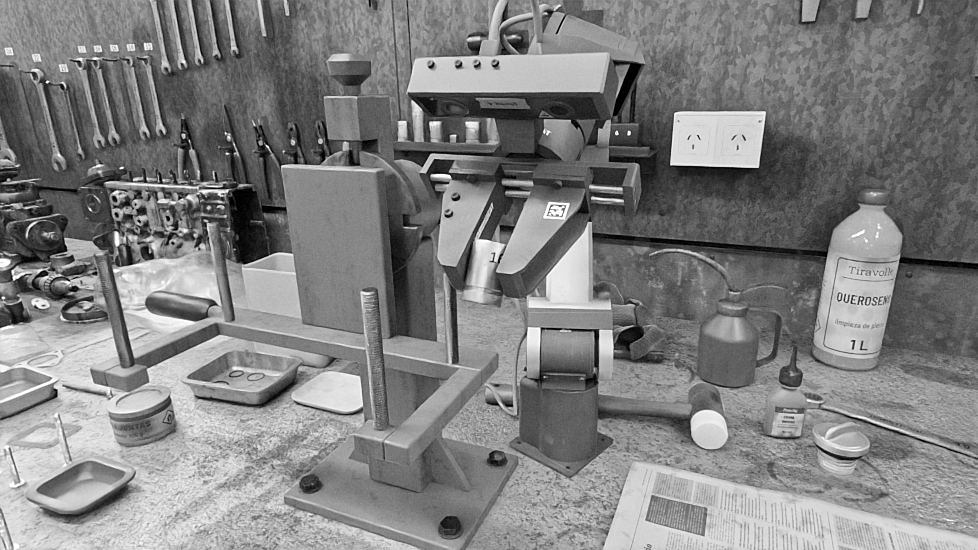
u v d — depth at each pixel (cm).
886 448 66.8
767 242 92.5
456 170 38.7
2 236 141.7
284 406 77.5
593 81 31.0
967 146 79.2
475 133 100.8
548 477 62.5
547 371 62.0
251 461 66.3
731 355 78.6
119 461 67.0
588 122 40.6
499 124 36.6
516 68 33.1
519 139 36.6
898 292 89.0
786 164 88.2
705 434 66.1
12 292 103.7
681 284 101.7
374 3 107.2
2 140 160.9
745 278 97.1
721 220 94.2
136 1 129.9
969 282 85.2
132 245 130.3
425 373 44.0
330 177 44.8
